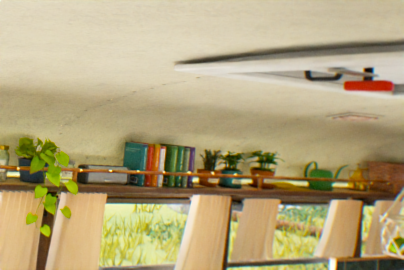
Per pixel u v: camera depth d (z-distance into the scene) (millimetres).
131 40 1052
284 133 2352
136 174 2058
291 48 1019
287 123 2206
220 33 924
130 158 2103
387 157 2810
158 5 747
